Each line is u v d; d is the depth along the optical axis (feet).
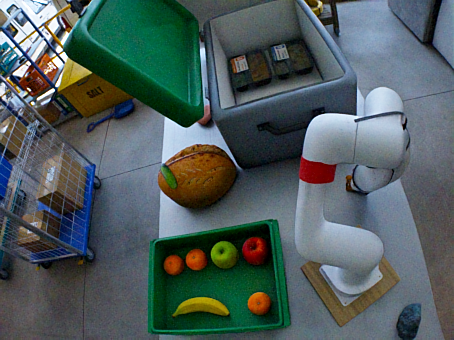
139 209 7.112
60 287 6.719
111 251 6.758
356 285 1.979
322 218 1.691
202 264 2.683
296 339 2.182
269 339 2.260
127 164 8.072
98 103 9.631
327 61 2.813
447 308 3.673
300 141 2.881
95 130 9.529
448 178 4.787
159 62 2.561
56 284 6.814
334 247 1.581
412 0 6.136
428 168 5.085
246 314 2.408
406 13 6.793
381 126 1.330
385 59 6.897
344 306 2.143
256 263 2.501
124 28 2.351
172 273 2.724
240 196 3.089
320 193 1.600
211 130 3.705
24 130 5.726
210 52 3.122
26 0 20.440
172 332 2.281
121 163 8.184
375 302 2.095
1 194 4.808
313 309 2.272
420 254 2.128
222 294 2.576
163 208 3.346
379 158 1.342
